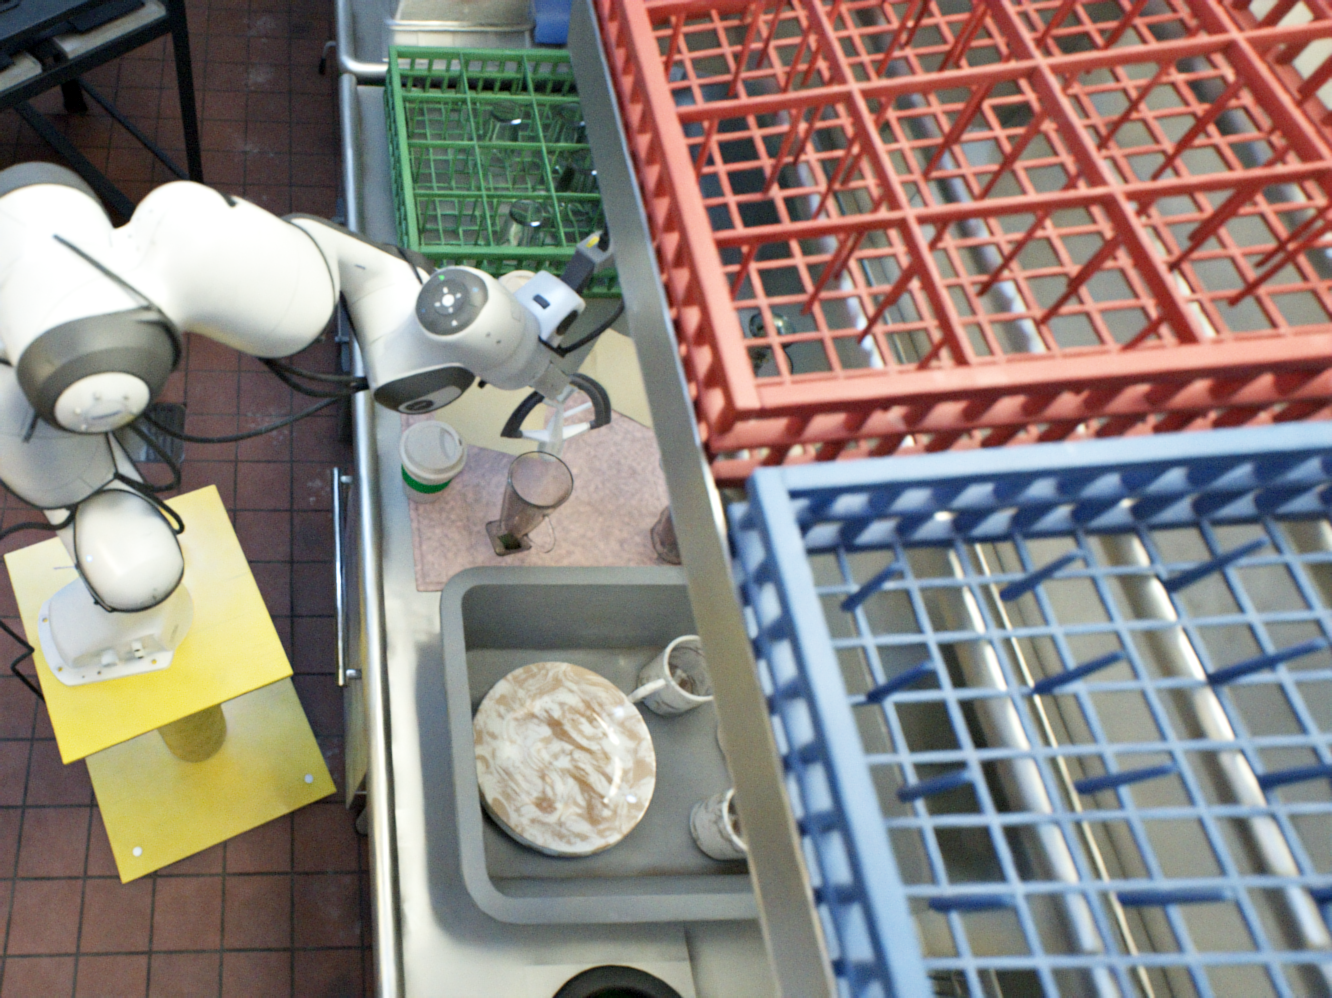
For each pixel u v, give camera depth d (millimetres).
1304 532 502
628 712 1046
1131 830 434
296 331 678
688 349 542
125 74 2888
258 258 615
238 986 1721
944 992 923
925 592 988
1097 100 804
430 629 1122
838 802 385
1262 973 668
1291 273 649
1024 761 465
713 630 521
